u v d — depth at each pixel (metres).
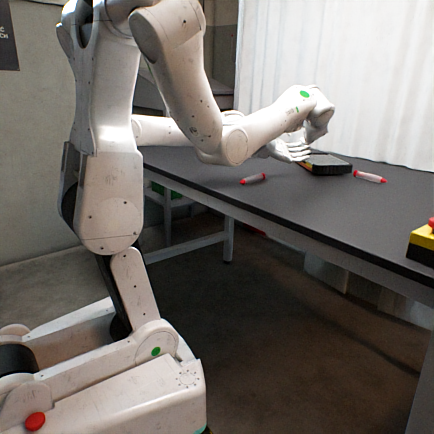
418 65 1.364
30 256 2.349
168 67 0.645
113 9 0.673
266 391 1.434
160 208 2.901
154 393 0.940
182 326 1.776
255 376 1.502
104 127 0.820
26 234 2.294
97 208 0.830
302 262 2.429
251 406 1.368
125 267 0.958
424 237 0.684
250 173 1.283
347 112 1.600
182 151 1.595
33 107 2.118
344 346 1.689
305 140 1.177
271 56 1.869
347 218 0.905
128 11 0.639
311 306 1.969
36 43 2.041
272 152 1.156
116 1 0.656
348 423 1.322
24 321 1.777
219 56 2.757
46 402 0.878
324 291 2.111
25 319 1.791
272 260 2.439
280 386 1.460
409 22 1.365
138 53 0.795
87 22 0.832
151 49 0.648
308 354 1.631
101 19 0.722
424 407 0.724
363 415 1.355
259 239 2.742
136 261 0.972
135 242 0.966
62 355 1.083
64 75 2.175
